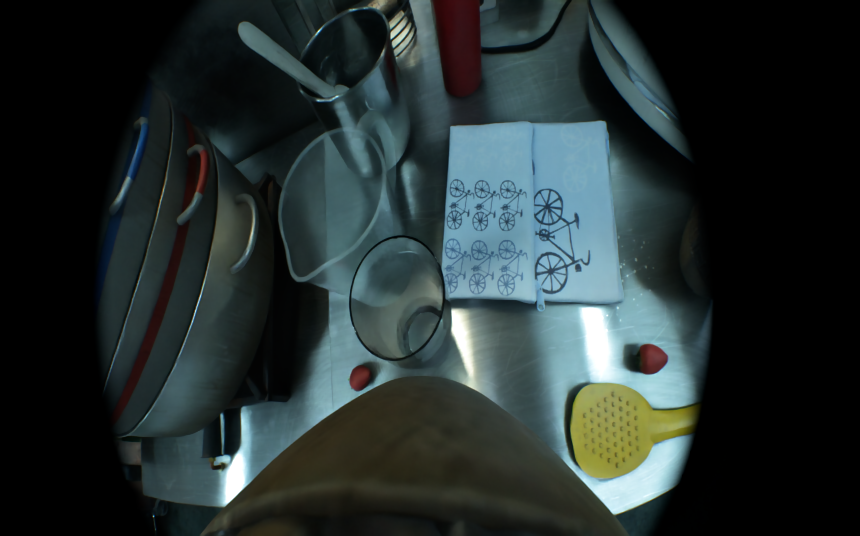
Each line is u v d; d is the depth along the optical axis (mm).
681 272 252
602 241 274
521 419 270
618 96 313
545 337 280
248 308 444
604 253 271
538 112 339
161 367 329
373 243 362
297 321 581
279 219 661
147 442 637
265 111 663
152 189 287
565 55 347
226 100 613
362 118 301
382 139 334
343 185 397
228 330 412
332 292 362
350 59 354
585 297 270
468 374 293
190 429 446
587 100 324
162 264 302
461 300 313
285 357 570
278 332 589
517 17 384
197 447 585
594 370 260
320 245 609
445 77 363
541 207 306
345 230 378
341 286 360
